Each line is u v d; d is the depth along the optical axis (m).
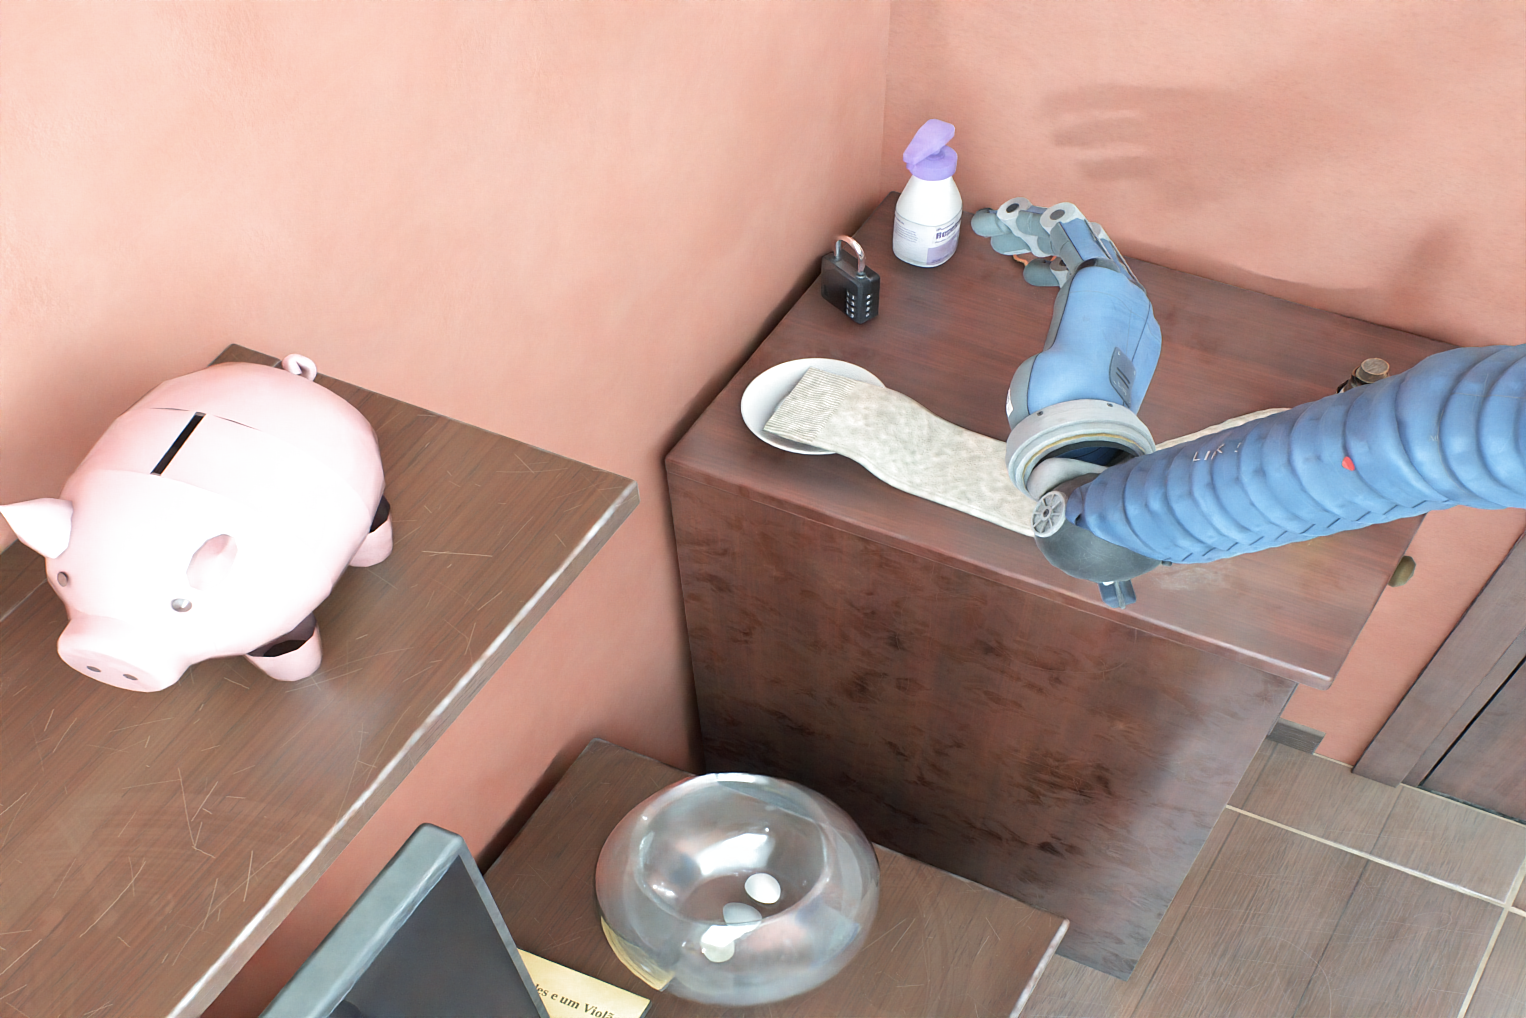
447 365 1.096
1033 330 1.495
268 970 1.306
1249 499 0.988
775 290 1.528
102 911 0.721
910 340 1.492
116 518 0.685
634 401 1.376
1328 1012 2.014
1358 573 1.349
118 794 0.751
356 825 0.753
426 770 1.375
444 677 0.780
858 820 1.953
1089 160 1.497
